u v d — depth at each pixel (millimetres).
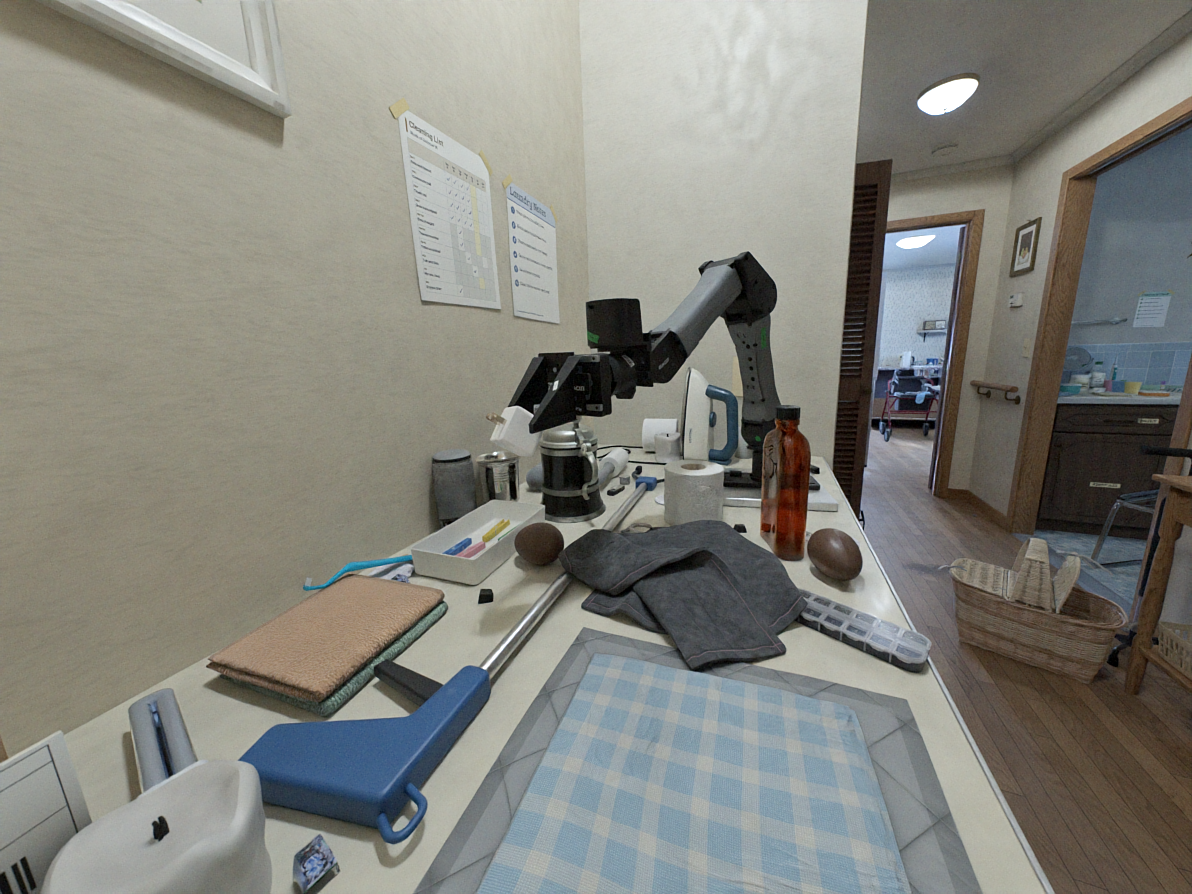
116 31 338
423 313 665
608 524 663
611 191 1188
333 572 542
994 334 2854
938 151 2520
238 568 443
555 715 327
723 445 1203
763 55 992
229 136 420
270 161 455
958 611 1653
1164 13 1547
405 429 641
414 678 354
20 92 303
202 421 409
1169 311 2565
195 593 409
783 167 1019
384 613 429
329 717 341
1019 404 2539
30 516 315
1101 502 2398
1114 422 2314
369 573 572
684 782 270
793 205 1026
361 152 554
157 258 374
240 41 420
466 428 773
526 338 952
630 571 484
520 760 292
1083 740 1226
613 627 442
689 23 1038
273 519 472
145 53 362
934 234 4566
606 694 341
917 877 222
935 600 1918
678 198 1124
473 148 759
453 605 491
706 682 349
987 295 2873
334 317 529
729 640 397
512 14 852
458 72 716
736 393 1156
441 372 707
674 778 272
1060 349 2317
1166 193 2480
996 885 222
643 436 1176
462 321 751
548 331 1046
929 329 6382
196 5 387
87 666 345
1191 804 1049
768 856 229
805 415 1105
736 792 263
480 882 223
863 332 1932
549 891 217
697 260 1135
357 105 546
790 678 358
